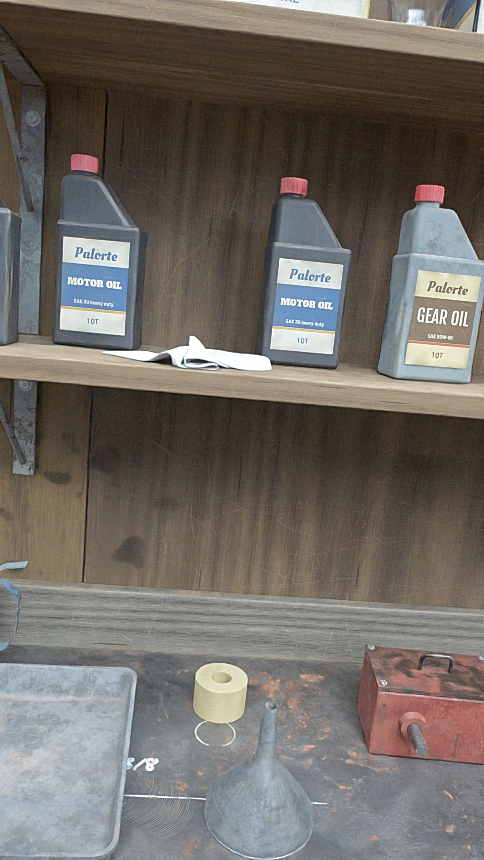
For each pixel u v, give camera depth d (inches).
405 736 32.30
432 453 39.58
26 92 34.01
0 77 28.46
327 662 41.11
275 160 35.61
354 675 39.96
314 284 31.96
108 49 28.07
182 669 38.83
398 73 27.57
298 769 31.48
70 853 23.61
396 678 33.08
